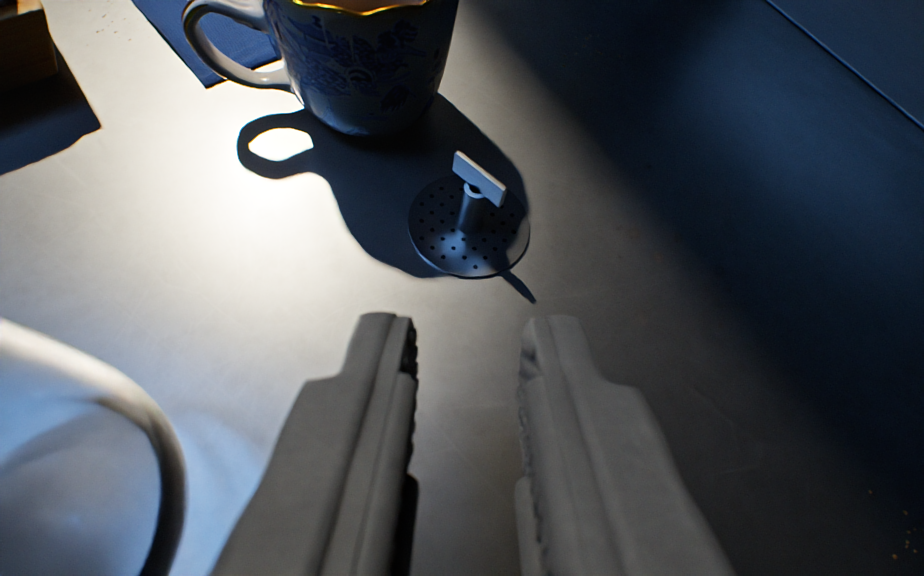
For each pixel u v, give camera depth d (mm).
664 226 210
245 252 186
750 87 257
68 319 168
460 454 160
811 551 157
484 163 217
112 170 197
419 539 148
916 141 250
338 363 170
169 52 229
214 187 198
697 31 274
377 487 56
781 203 222
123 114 210
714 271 202
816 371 186
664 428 170
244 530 50
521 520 79
